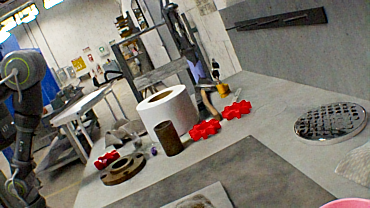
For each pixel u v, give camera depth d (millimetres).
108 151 893
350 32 457
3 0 10931
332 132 455
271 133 556
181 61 1990
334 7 467
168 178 561
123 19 6823
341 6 448
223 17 1038
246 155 515
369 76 458
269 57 834
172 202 457
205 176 509
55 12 11503
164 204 479
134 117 4966
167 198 493
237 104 735
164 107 729
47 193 3279
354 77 501
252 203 385
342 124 461
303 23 579
